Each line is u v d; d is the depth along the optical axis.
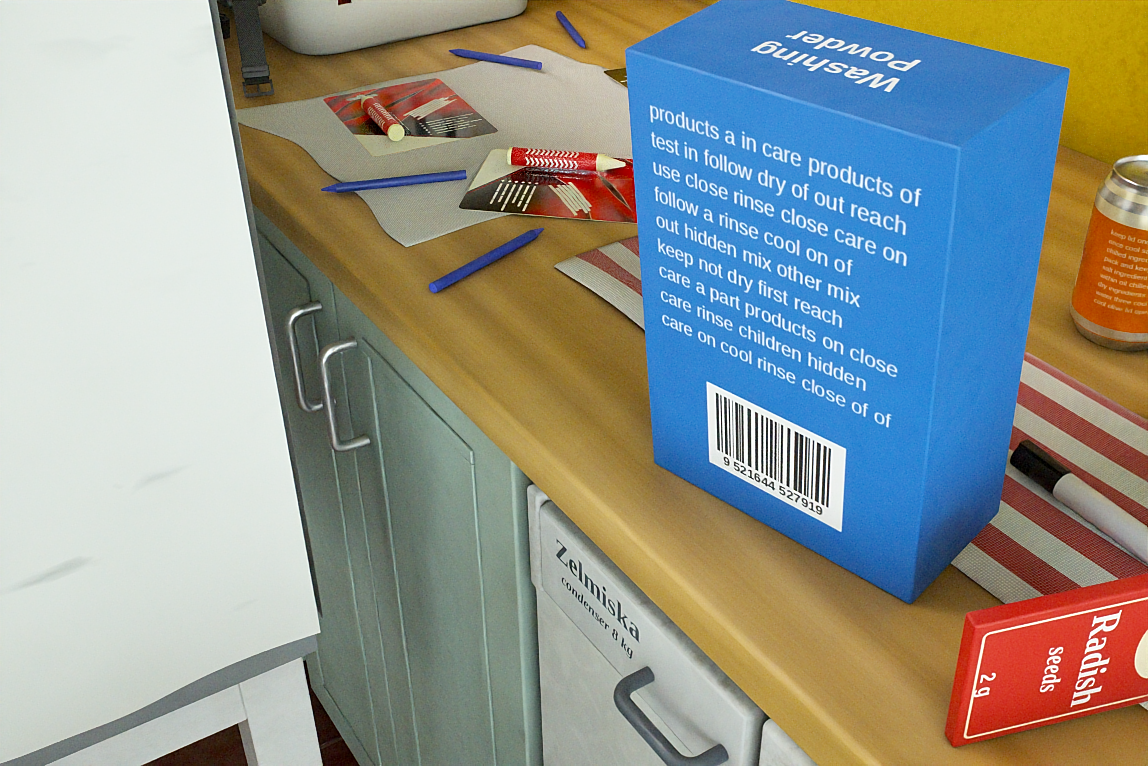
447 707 1.131
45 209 0.612
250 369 0.716
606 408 0.757
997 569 0.629
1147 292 0.773
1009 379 0.589
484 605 0.955
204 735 0.854
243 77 1.197
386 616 1.212
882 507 0.588
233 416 0.726
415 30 1.345
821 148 0.504
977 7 1.125
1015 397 0.605
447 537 0.981
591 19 1.404
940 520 0.594
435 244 0.942
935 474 0.566
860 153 0.492
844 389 0.566
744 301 0.585
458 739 1.133
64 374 0.656
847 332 0.547
